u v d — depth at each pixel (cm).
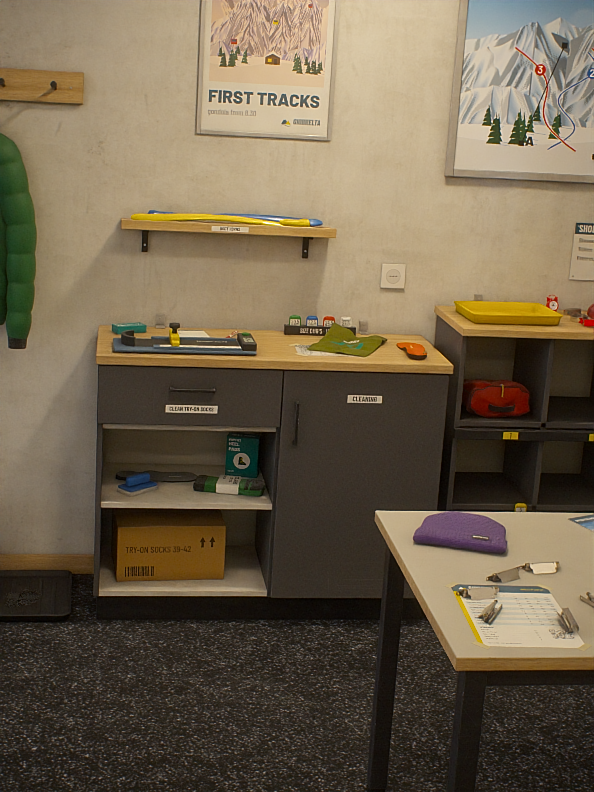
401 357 409.8
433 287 444.5
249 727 356.0
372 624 426.6
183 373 393.8
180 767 333.9
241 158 424.6
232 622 421.7
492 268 445.6
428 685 386.7
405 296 444.0
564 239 446.3
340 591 419.4
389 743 324.2
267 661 395.8
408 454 410.3
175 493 415.8
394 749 349.2
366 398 403.5
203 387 395.7
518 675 245.5
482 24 422.4
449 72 426.3
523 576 279.1
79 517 449.1
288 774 333.7
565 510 431.4
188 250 430.1
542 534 305.5
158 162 421.4
